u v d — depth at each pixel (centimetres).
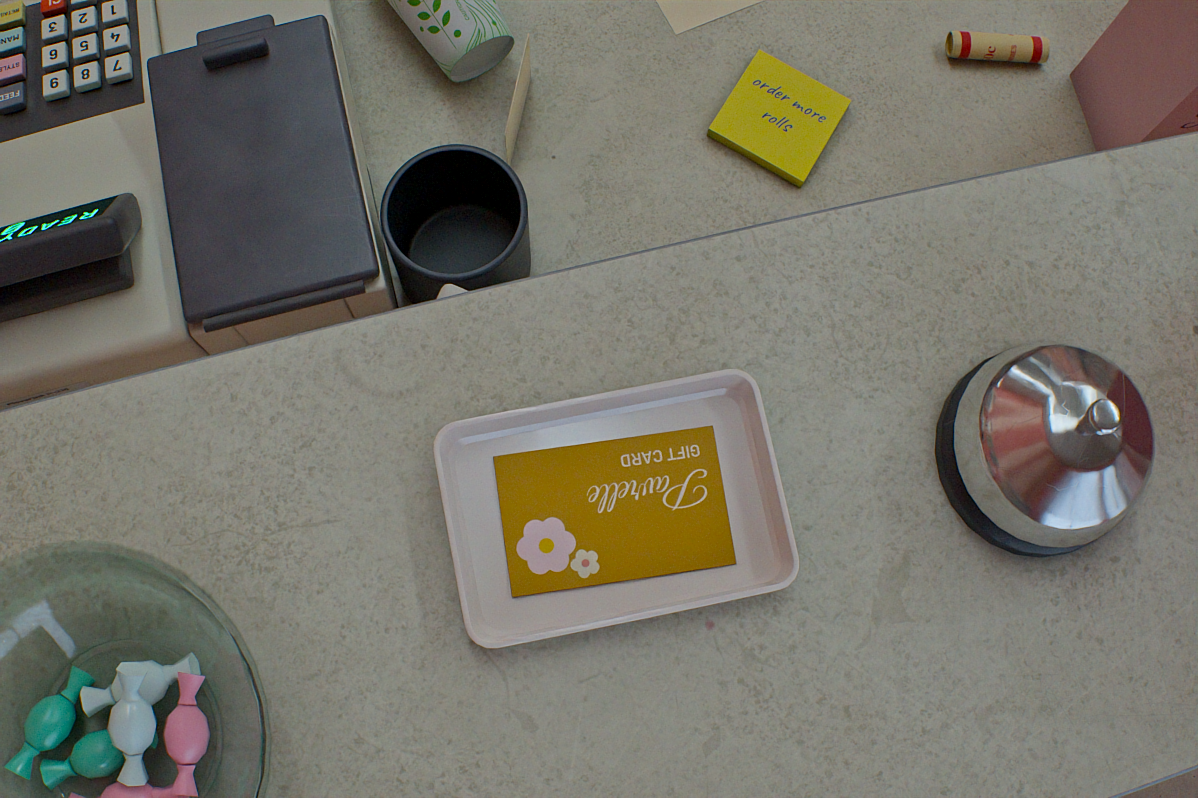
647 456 44.2
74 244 62.9
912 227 47.1
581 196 79.2
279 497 43.9
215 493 43.9
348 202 67.9
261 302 66.7
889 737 42.4
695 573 43.4
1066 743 42.5
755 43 82.3
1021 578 43.9
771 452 43.1
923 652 43.1
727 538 43.6
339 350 45.3
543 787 41.7
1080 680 43.0
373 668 42.5
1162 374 45.9
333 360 45.2
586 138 80.2
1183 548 44.3
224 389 44.8
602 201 79.2
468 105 80.6
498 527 43.6
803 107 80.0
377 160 79.5
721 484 44.1
